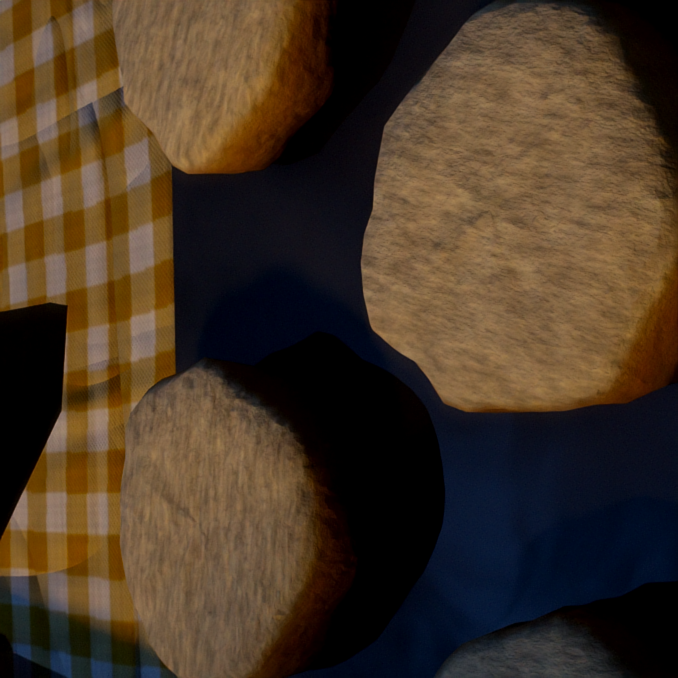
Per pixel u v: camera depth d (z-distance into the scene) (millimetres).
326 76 270
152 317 343
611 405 225
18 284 396
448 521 253
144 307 346
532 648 207
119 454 353
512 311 211
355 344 273
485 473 246
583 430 230
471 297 218
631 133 195
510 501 242
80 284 370
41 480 384
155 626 284
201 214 314
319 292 282
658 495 218
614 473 225
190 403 277
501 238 213
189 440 276
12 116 401
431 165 225
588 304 200
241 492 262
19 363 103
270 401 261
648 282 193
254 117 268
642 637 205
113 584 354
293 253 288
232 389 267
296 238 288
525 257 209
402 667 261
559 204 204
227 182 307
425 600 257
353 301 274
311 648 266
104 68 363
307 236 285
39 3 390
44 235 385
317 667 280
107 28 362
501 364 212
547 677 205
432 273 224
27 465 110
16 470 107
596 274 199
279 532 254
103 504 359
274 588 254
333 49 268
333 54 269
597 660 199
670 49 206
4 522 106
